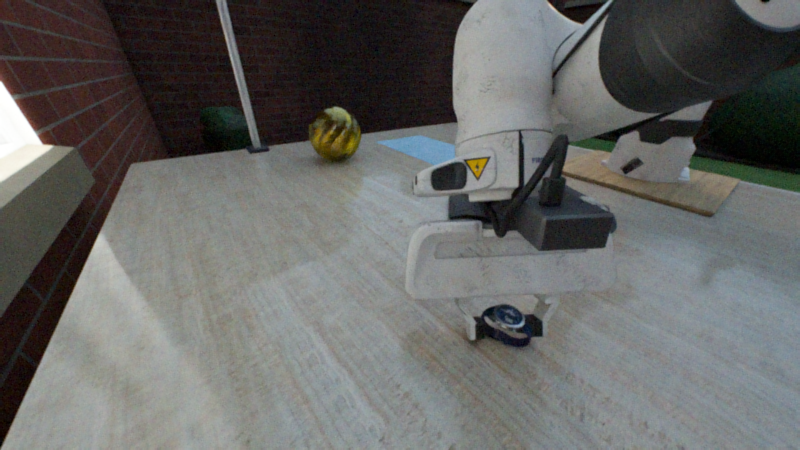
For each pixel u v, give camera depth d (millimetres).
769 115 2917
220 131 1976
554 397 226
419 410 216
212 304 308
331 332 278
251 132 825
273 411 213
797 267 383
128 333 273
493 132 219
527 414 214
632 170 662
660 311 309
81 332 273
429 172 228
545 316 257
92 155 864
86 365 243
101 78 1247
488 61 217
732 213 528
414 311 303
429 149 905
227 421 207
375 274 356
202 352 256
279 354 256
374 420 209
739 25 134
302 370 243
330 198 560
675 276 362
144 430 201
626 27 161
